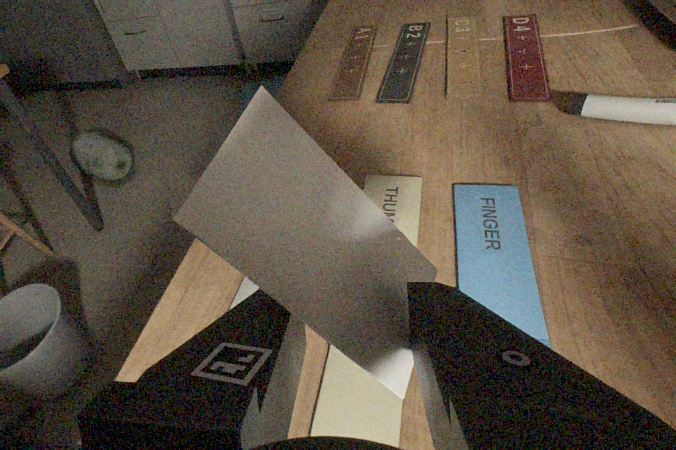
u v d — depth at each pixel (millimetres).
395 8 553
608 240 236
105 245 1679
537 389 86
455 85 382
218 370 104
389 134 357
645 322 204
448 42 445
